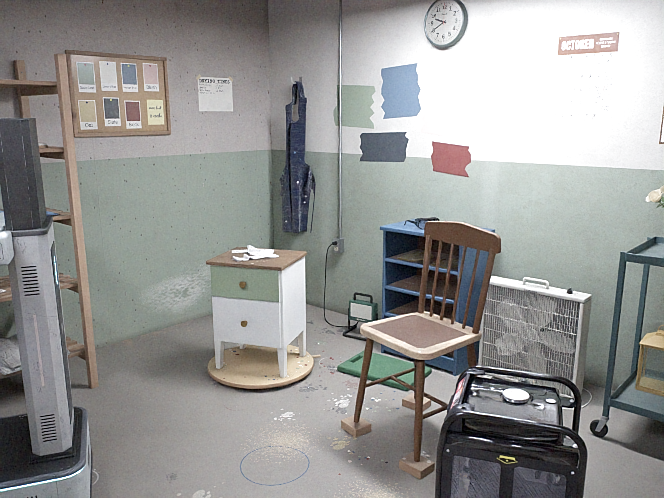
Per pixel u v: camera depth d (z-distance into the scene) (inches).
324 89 155.82
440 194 137.99
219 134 158.42
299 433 103.54
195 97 151.14
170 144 147.81
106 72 132.50
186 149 151.49
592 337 120.17
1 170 69.26
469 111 129.46
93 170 134.09
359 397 102.65
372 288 156.68
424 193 140.85
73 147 110.32
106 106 133.69
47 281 73.11
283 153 170.11
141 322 149.33
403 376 122.76
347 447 99.15
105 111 133.69
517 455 72.55
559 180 119.12
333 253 163.86
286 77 164.16
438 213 139.24
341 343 144.23
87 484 78.34
